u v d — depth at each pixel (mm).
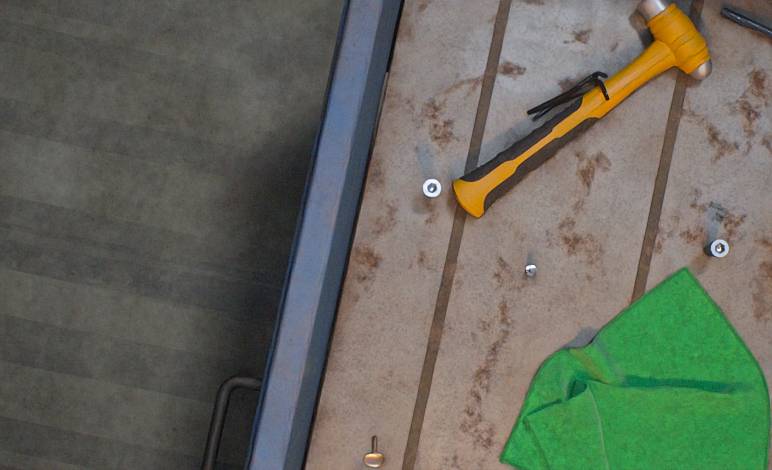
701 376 1612
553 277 1620
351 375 1615
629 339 1613
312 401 1558
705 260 1620
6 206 2365
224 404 1359
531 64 1631
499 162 1594
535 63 1631
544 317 1618
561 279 1620
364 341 1616
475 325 1617
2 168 2367
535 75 1630
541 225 1622
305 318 1258
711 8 1633
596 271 1620
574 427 1589
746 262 1620
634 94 1629
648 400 1595
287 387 1255
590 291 1619
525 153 1593
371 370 1615
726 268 1620
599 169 1625
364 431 1612
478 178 1592
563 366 1608
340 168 1264
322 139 1266
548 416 1600
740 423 1609
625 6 1634
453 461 1610
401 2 1674
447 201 1623
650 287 1619
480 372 1615
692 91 1629
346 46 1269
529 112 1624
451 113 1628
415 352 1616
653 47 1601
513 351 1616
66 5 2380
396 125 1627
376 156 1626
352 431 1612
